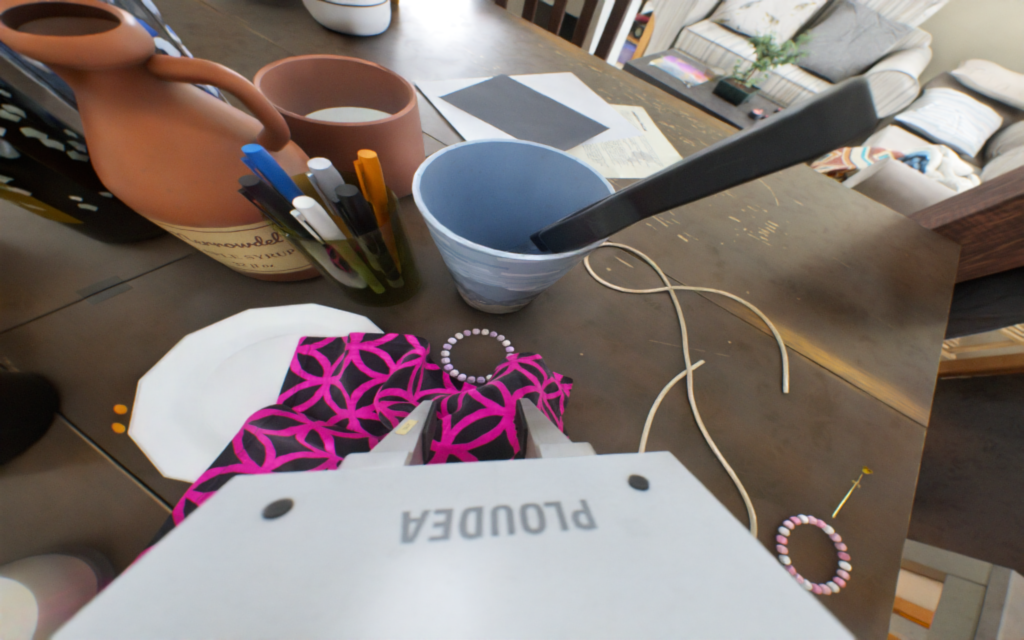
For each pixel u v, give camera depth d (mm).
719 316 349
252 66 398
